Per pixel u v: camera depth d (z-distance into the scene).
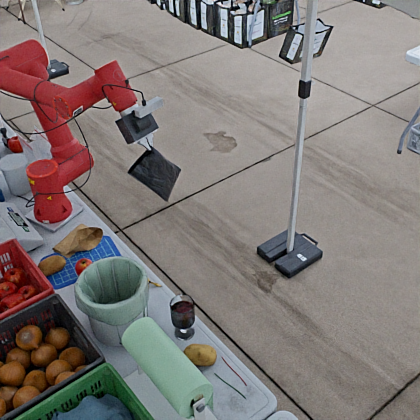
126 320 1.610
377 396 2.343
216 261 2.998
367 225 3.197
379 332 2.602
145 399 1.533
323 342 2.566
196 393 1.296
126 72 4.857
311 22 2.174
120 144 3.943
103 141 3.980
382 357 2.494
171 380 1.309
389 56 4.977
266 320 2.675
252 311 2.721
